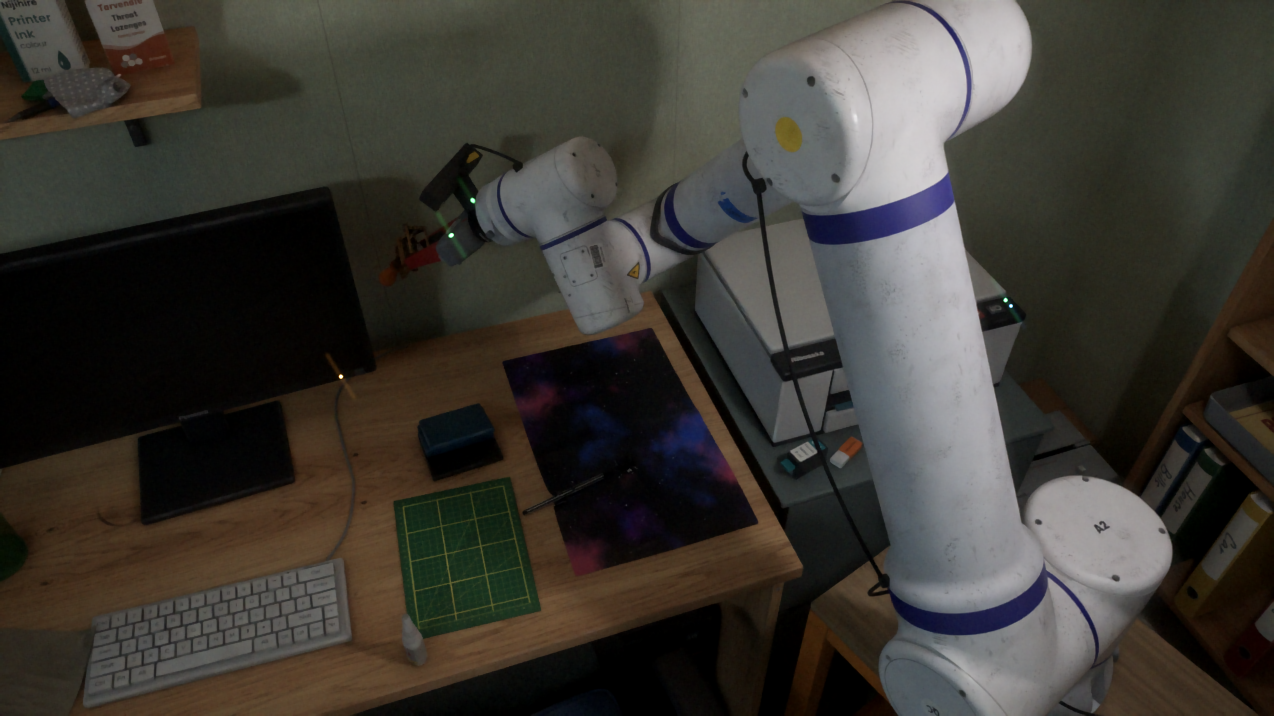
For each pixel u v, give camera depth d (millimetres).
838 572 1682
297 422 1547
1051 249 2195
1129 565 1015
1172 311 2003
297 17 1306
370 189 1518
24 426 1311
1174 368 2033
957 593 923
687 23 1508
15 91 1126
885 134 759
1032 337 2407
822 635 1320
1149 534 1044
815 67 738
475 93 1468
